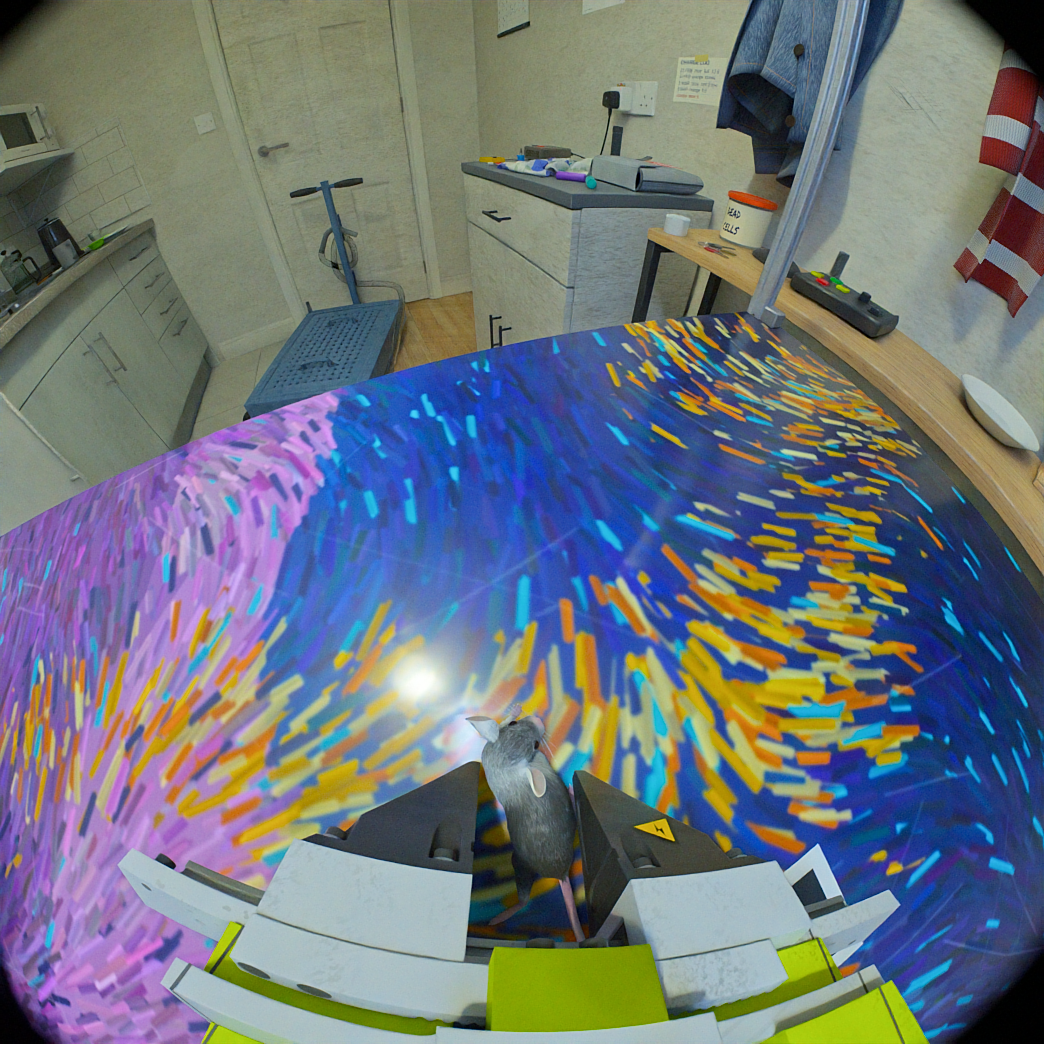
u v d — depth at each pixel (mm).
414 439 242
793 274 453
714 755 133
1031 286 172
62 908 72
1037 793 77
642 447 234
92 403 817
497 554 193
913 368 327
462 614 175
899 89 199
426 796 99
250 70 849
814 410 259
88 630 165
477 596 180
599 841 89
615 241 635
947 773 105
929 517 195
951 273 289
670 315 832
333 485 223
